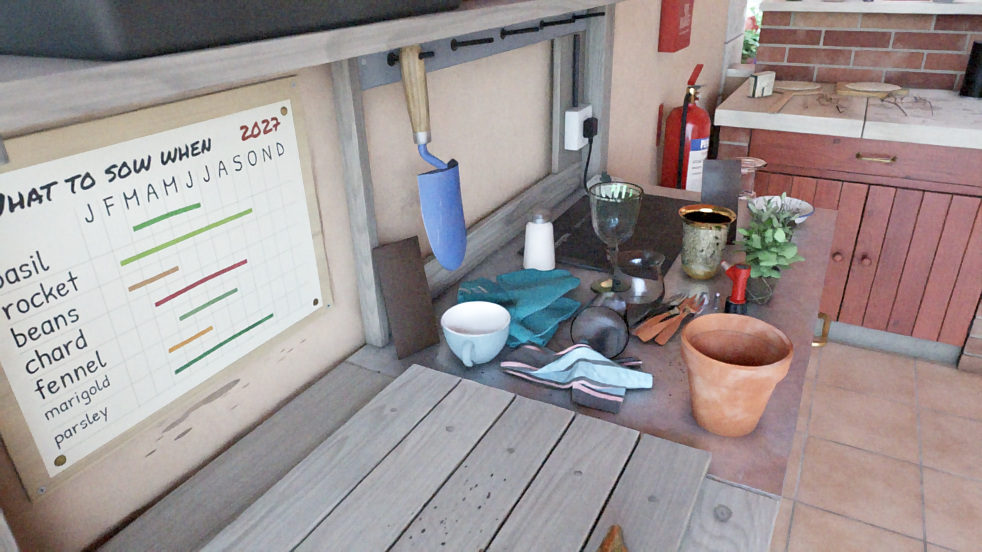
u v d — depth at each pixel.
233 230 0.712
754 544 0.612
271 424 0.788
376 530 0.613
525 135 1.330
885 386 2.306
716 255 1.078
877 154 2.235
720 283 1.093
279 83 0.730
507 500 0.643
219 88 0.673
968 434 2.067
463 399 0.791
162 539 0.633
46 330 0.556
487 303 0.930
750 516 0.642
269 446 0.752
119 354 0.621
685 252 1.097
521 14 0.671
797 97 2.543
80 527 0.629
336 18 0.448
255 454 0.741
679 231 1.288
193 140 0.647
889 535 1.720
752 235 1.006
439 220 0.880
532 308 0.978
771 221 1.019
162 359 0.664
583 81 1.456
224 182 0.690
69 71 0.300
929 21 2.551
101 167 0.572
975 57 2.402
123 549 0.623
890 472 1.927
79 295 0.576
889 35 2.631
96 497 0.638
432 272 1.045
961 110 2.284
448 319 0.913
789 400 0.806
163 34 0.338
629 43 1.795
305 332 0.860
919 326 2.393
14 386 0.542
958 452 1.995
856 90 2.552
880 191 2.277
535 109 1.348
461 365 0.893
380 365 0.897
